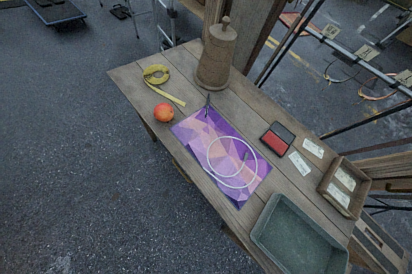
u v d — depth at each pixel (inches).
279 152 20.26
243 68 49.52
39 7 65.23
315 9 27.50
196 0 81.90
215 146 19.63
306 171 20.11
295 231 16.24
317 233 16.46
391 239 30.68
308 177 19.79
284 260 14.83
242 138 20.93
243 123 22.27
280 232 15.96
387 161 18.83
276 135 21.70
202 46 29.63
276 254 14.96
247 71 45.92
